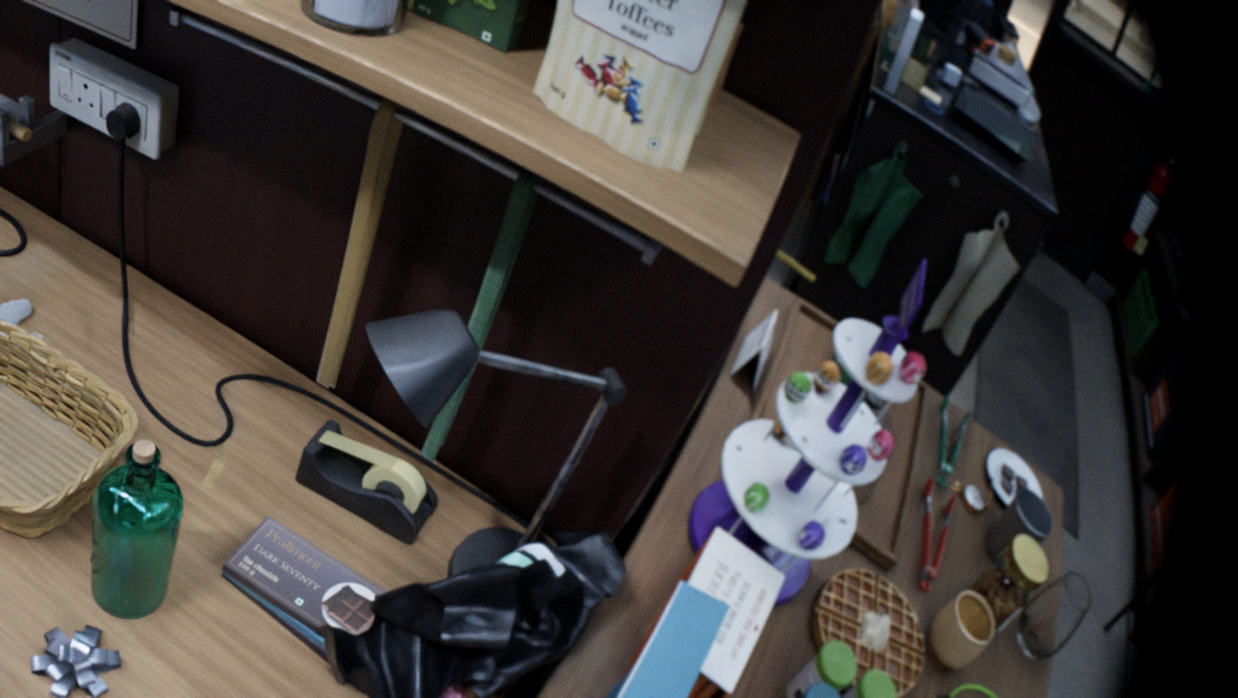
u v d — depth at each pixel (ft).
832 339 3.778
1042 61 8.240
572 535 2.949
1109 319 8.224
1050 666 2.376
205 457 3.633
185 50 3.561
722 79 2.002
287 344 3.950
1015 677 2.392
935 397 3.504
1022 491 2.739
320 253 3.580
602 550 2.813
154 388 3.881
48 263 4.415
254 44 3.011
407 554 3.300
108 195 4.313
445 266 3.180
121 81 3.704
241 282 3.972
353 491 3.367
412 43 2.187
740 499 2.773
